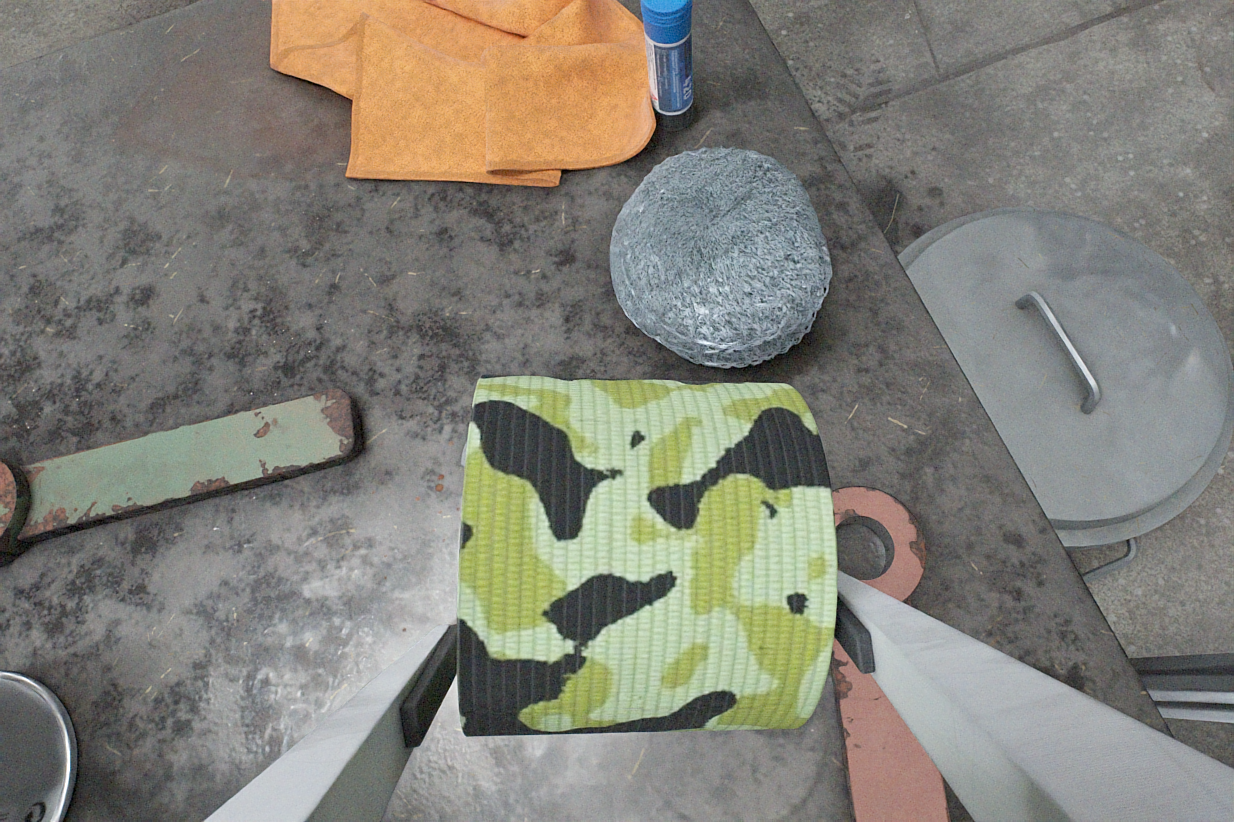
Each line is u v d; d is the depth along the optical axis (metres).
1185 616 1.173
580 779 0.374
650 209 0.379
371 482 0.429
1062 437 0.783
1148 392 0.793
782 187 0.382
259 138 0.510
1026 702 0.077
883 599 0.115
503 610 0.105
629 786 0.372
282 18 0.539
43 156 0.515
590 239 0.471
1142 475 0.766
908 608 0.109
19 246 0.493
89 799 0.384
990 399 0.799
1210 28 1.517
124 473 0.426
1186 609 1.176
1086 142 1.450
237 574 0.417
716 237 0.373
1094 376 0.762
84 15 1.699
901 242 1.405
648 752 0.377
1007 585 0.392
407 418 0.440
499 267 0.468
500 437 0.112
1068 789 0.062
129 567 0.421
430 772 0.379
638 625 0.107
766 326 0.367
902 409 0.425
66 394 0.457
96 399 0.455
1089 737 0.069
